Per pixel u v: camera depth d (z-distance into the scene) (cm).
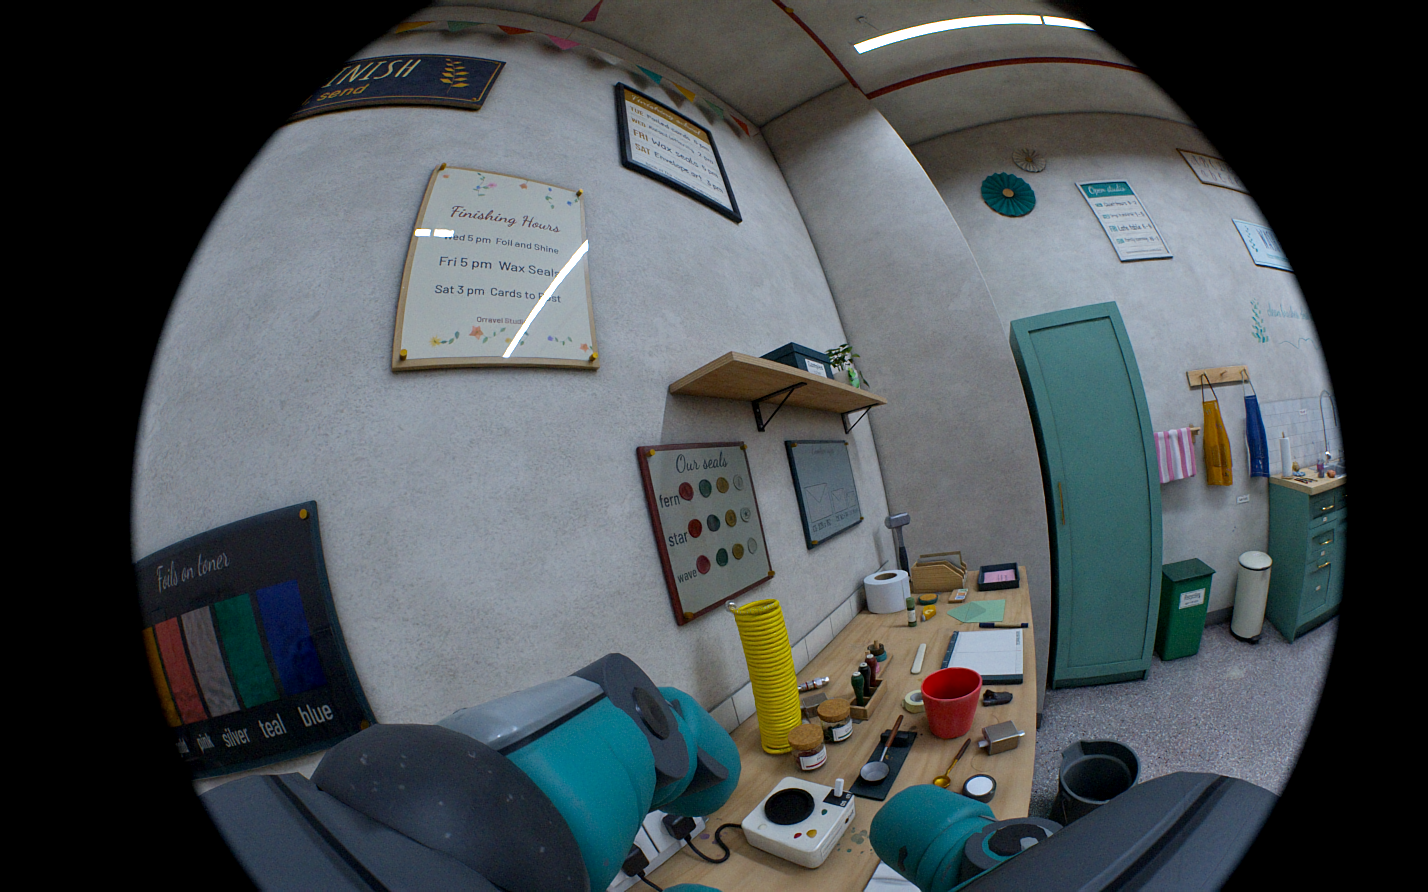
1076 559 131.6
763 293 105.0
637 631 58.8
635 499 62.1
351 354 27.0
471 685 37.3
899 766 47.4
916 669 75.0
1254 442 54.7
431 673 33.5
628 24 48.2
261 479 17.3
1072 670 134.4
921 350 136.2
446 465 38.8
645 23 50.0
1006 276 155.3
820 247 150.5
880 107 121.1
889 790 43.5
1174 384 99.9
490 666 39.9
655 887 31.2
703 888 6.7
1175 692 80.4
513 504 45.9
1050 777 92.2
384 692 27.9
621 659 5.6
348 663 24.4
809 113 124.2
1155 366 106.9
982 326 117.2
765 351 100.0
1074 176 92.5
